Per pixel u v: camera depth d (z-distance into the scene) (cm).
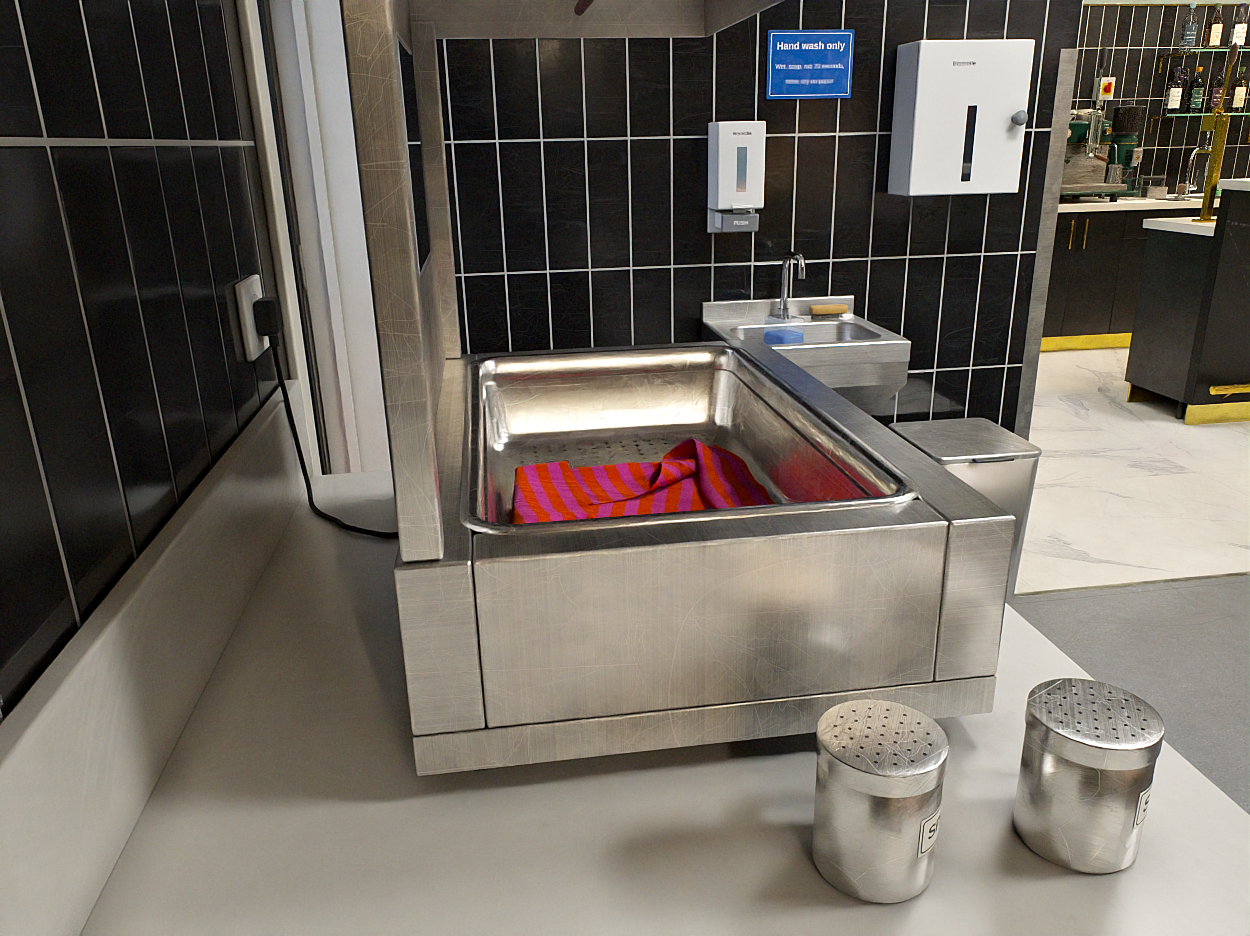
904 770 49.5
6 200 53.0
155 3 80.5
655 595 58.7
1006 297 247.5
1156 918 50.8
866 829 50.7
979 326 249.1
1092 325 580.9
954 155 220.0
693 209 227.8
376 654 79.0
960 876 54.0
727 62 217.9
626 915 51.8
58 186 59.8
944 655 63.5
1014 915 51.2
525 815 59.7
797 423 87.7
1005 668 74.9
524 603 57.5
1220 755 205.6
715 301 236.1
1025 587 283.6
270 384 112.1
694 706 61.9
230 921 52.0
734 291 236.0
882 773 49.3
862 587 60.8
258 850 57.2
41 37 58.8
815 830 54.4
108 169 67.8
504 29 100.7
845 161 229.5
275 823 59.5
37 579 53.6
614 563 57.5
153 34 79.4
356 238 213.6
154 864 56.3
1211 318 417.6
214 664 77.0
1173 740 211.0
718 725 62.6
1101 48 582.3
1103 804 52.2
